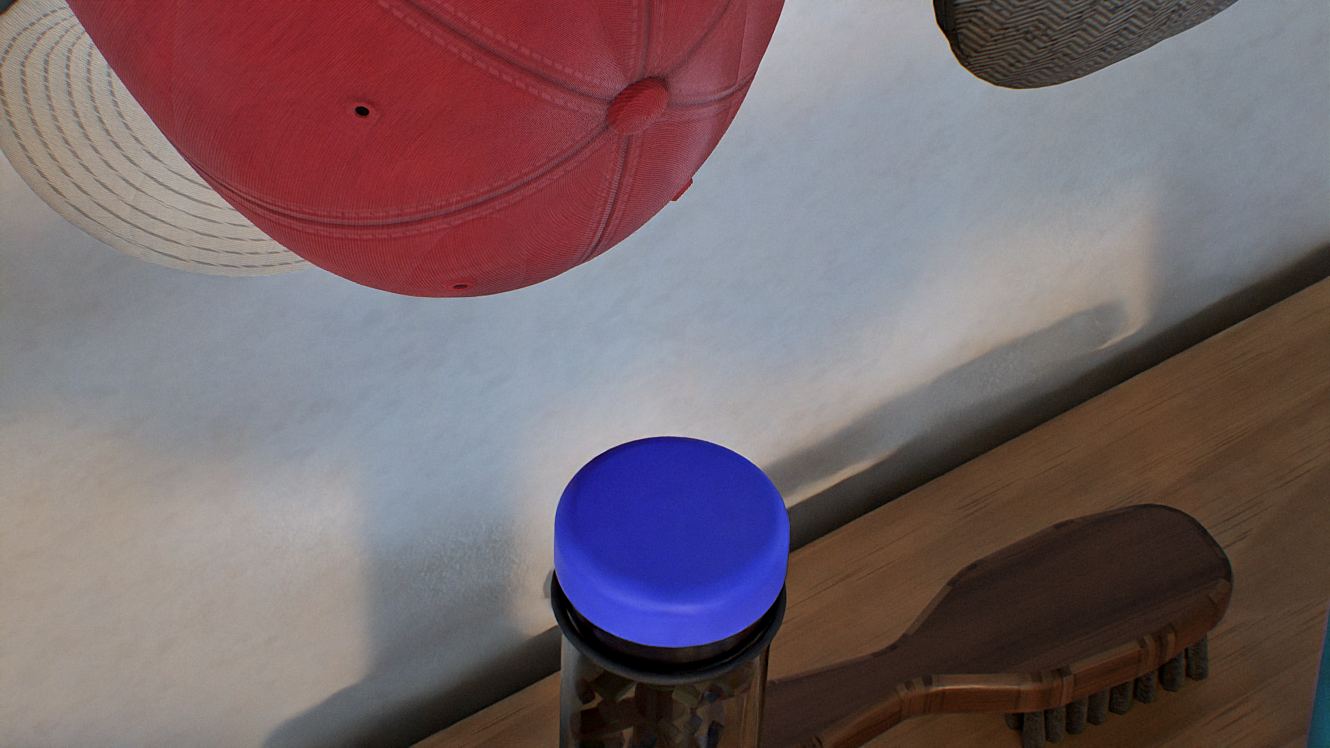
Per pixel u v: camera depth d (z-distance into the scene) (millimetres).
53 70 811
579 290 1018
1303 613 1126
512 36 712
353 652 1063
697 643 730
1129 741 1089
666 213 1020
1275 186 1210
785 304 1083
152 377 933
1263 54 1154
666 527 734
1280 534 1149
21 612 961
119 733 1020
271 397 967
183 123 753
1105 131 1127
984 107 1080
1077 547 1091
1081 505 1154
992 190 1110
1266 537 1148
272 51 720
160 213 867
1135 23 923
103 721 1012
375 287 787
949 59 1054
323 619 1044
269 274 906
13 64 813
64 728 1003
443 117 726
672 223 1024
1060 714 1080
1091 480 1162
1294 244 1243
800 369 1109
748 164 1028
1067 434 1176
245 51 723
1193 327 1237
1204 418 1183
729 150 1019
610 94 737
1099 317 1195
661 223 1021
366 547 1034
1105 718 1093
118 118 827
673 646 729
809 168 1047
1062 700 1064
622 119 741
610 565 726
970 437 1194
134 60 750
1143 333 1219
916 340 1138
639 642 730
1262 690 1104
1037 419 1213
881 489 1181
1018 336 1173
